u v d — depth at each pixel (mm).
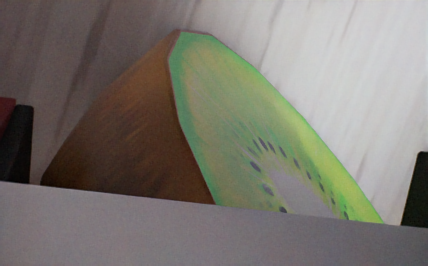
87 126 101
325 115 137
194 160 88
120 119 97
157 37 128
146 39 128
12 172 96
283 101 130
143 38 128
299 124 129
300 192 110
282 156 113
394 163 142
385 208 145
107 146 96
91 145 98
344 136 139
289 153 116
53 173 103
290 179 110
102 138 98
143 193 90
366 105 138
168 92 94
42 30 125
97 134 99
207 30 129
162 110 93
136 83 100
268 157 108
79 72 128
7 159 96
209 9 128
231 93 111
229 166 95
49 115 129
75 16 125
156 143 91
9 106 104
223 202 87
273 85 134
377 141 140
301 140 125
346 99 137
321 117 137
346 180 132
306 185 114
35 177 132
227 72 115
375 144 140
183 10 127
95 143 98
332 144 139
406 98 139
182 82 99
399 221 146
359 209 128
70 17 125
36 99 128
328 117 137
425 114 140
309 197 112
